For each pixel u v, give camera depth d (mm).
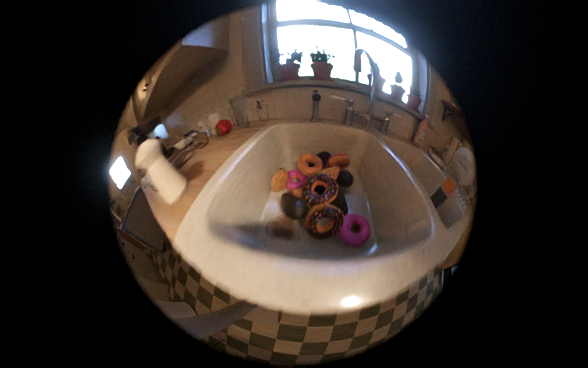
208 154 251
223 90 355
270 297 52
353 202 324
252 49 180
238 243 145
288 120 417
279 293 55
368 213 286
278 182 313
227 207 171
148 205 449
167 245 624
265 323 293
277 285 60
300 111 426
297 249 238
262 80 325
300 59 257
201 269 59
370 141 313
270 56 265
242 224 214
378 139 269
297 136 412
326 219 293
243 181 222
